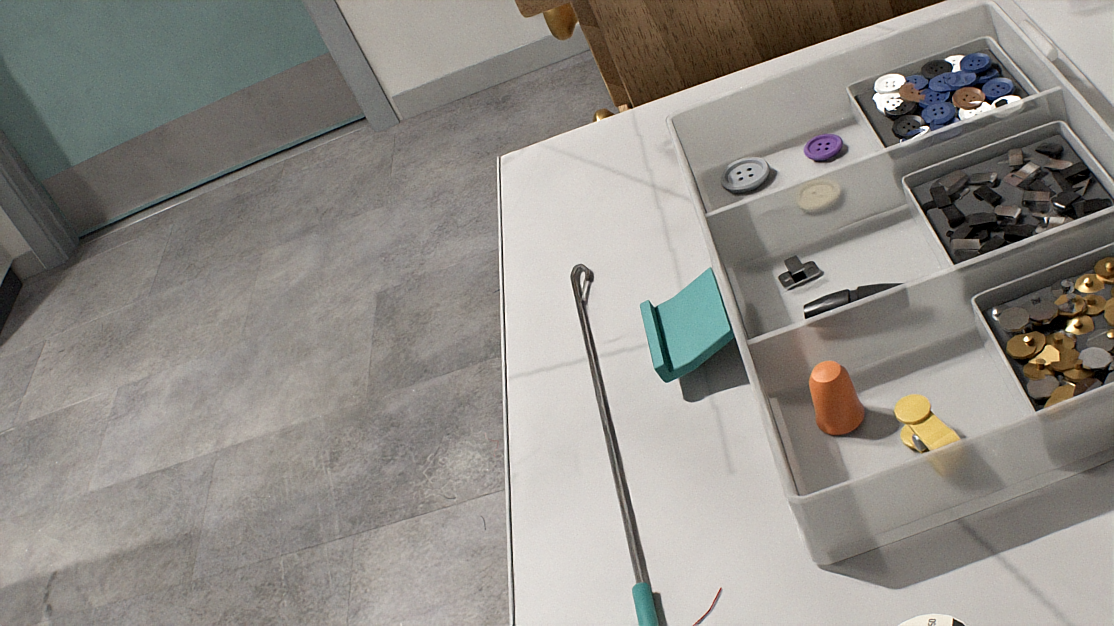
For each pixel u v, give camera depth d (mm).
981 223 427
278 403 2154
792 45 642
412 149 2679
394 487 1868
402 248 2382
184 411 2254
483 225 2330
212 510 1997
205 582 1867
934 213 448
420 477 1863
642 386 465
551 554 419
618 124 616
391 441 1954
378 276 2339
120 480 2168
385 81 2741
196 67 2773
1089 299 381
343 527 1844
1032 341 377
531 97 2647
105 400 2401
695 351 444
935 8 587
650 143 591
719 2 625
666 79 652
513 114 2620
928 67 512
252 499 1979
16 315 2884
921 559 358
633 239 537
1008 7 563
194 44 2735
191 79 2792
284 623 1734
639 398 460
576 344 498
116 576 1962
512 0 2632
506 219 589
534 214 583
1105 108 479
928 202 453
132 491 2127
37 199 2930
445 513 1783
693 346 447
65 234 3000
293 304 2386
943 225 441
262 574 1832
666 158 576
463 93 2765
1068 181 430
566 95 2593
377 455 1941
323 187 2711
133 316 2620
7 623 1978
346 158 2774
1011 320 386
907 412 380
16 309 2910
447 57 2712
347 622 1691
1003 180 446
